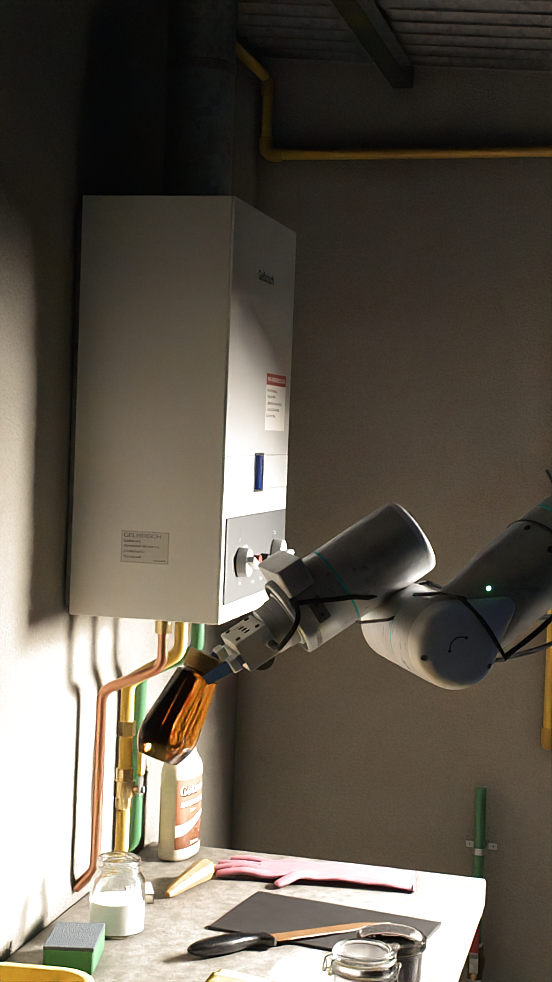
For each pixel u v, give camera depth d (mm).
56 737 2092
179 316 2028
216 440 2020
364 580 1760
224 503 2023
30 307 1935
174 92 2164
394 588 1783
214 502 2023
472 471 2893
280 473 2324
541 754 2875
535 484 2864
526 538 1716
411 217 2909
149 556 2048
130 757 2251
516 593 1694
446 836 2925
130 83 2259
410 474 2923
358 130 2930
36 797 2034
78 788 2185
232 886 2289
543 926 2884
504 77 2858
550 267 2846
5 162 1845
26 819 2005
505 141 2861
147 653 2459
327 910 2182
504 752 2893
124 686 2159
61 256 2028
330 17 2615
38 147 1939
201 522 2029
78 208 2079
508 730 2889
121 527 2057
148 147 2349
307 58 2933
